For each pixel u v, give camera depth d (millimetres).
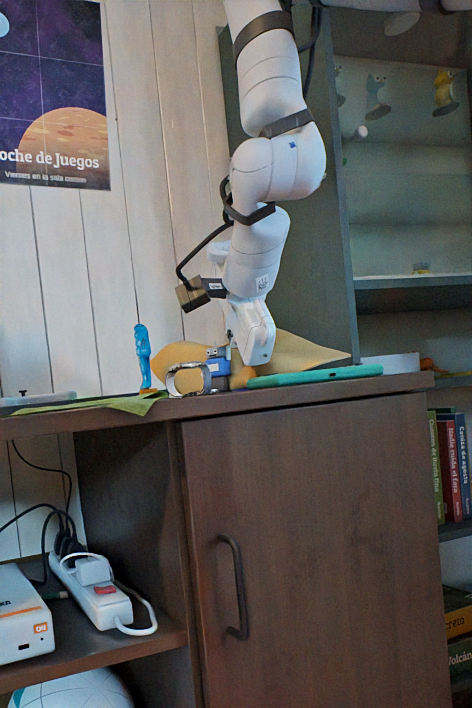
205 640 607
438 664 710
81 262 1078
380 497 680
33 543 1053
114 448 798
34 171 1047
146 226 1119
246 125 598
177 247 1141
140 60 1112
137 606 718
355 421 667
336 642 661
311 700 651
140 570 752
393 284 912
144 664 783
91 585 719
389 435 683
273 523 633
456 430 1003
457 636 1009
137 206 1113
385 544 682
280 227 624
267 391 615
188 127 1146
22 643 586
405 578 693
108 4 1091
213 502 609
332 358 761
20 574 744
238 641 620
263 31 572
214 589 610
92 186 1082
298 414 642
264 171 556
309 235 950
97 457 888
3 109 1028
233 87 1110
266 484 630
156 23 1123
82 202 1078
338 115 876
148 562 718
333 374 688
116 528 835
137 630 625
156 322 1127
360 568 671
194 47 1149
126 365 1109
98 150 1085
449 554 1340
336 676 661
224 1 621
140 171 1114
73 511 1077
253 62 579
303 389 630
